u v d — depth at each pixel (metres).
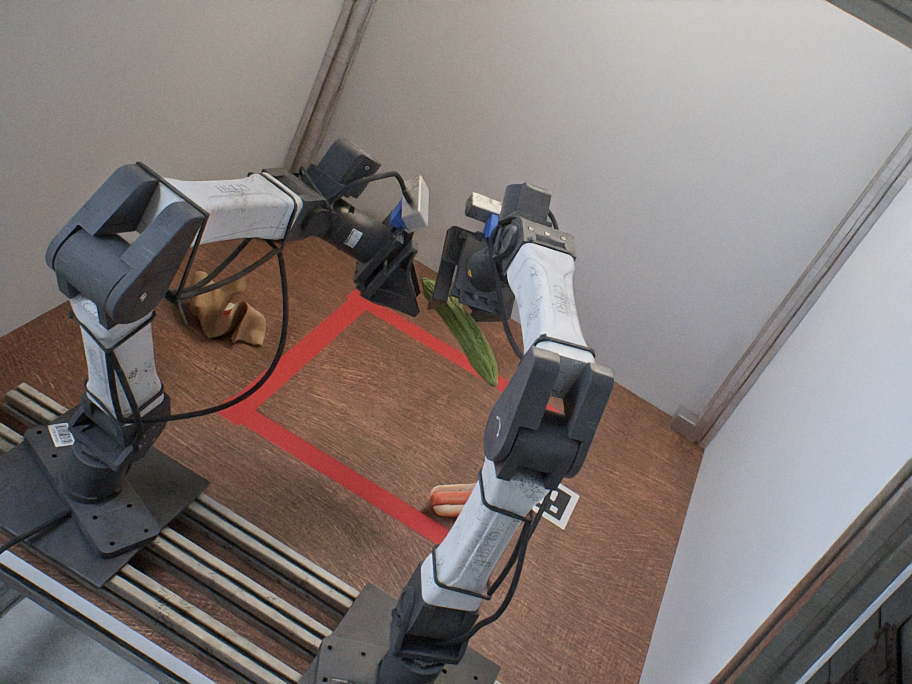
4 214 1.184
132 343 1.001
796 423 1.340
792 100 1.607
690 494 1.729
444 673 1.171
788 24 1.564
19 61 1.058
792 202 1.671
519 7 1.682
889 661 1.968
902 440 0.940
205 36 1.370
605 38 1.658
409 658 1.087
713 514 1.492
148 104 1.334
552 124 1.744
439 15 1.729
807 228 1.680
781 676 0.854
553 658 1.311
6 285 1.273
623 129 1.709
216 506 1.227
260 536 1.220
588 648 1.351
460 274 1.265
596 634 1.377
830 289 1.630
